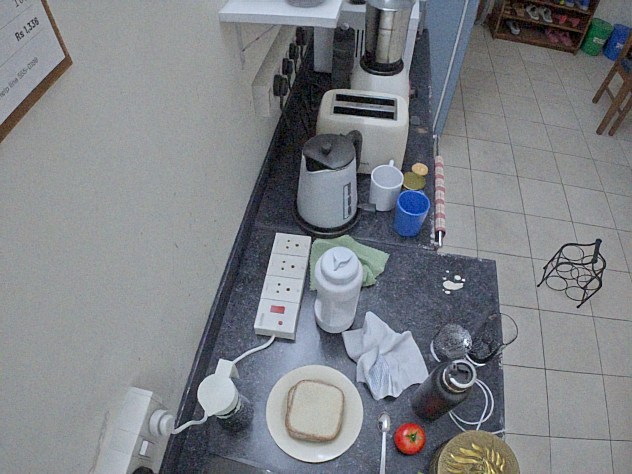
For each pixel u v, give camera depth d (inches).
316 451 27.77
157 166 20.62
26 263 12.34
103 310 17.39
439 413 26.95
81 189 14.81
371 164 42.78
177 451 27.12
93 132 14.96
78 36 12.91
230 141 31.37
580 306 70.90
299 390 29.32
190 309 28.08
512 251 78.63
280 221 41.02
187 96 22.67
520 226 82.35
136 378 21.15
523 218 83.63
